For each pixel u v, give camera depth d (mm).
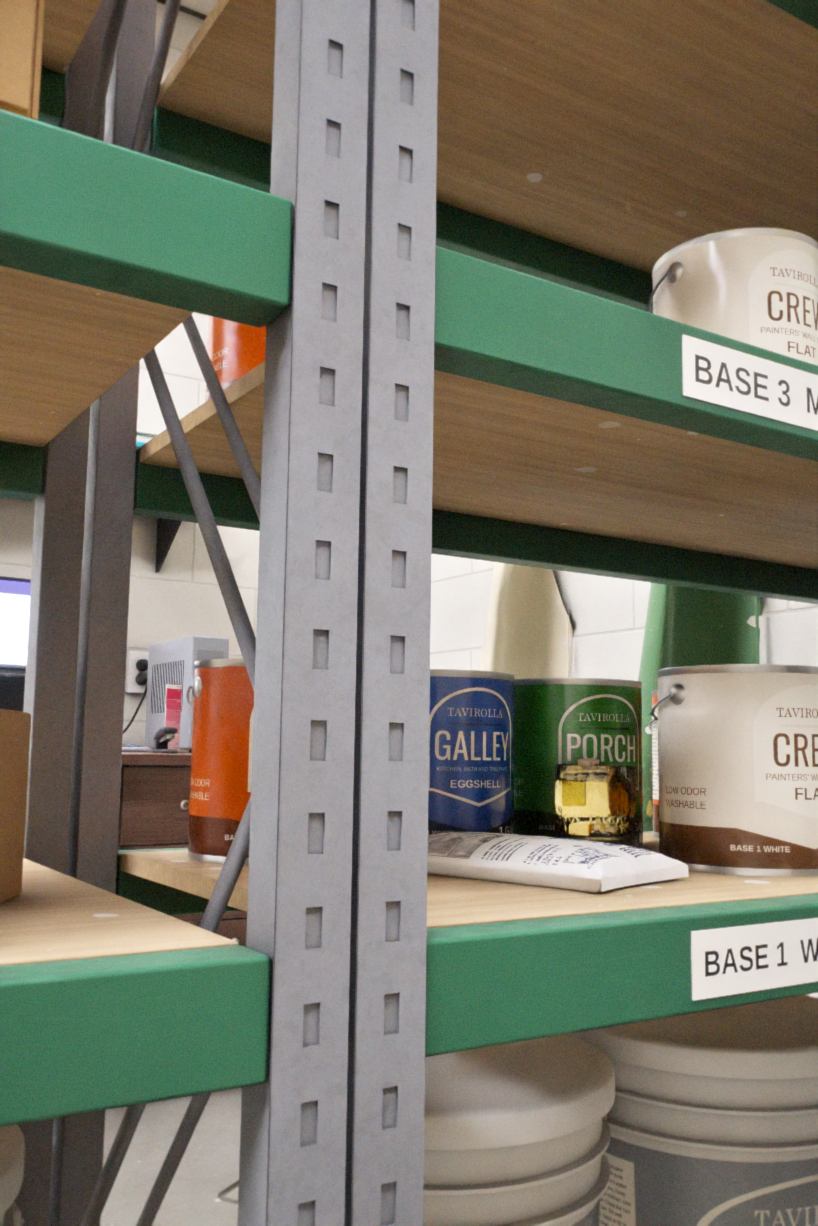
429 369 653
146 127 1126
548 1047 967
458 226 1390
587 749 1198
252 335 1045
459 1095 828
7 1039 494
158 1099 529
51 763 1056
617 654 2409
